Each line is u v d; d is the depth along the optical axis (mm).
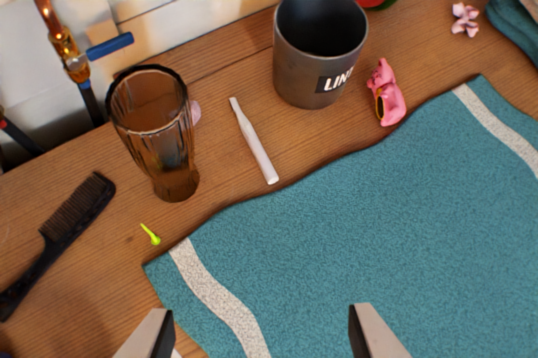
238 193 594
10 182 582
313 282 547
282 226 574
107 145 612
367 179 606
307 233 572
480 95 672
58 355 500
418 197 600
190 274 543
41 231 553
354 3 571
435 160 624
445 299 545
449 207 596
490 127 652
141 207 579
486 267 564
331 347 516
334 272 553
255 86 663
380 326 140
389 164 616
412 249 570
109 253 552
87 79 560
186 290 534
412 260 564
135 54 655
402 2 751
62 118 681
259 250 560
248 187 598
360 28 579
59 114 669
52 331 510
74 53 498
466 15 726
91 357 501
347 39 623
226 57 683
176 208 581
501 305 546
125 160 604
